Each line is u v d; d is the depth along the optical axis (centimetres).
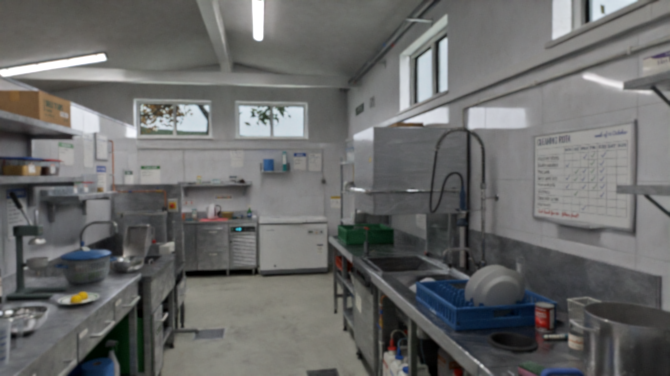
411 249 403.9
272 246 665.1
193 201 714.9
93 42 514.7
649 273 169.1
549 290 227.6
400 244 433.7
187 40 575.4
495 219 283.4
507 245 265.9
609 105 189.9
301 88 743.3
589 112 201.5
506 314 207.8
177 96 709.7
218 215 686.5
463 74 326.0
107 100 691.9
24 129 244.9
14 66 533.7
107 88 691.4
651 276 168.0
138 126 712.2
